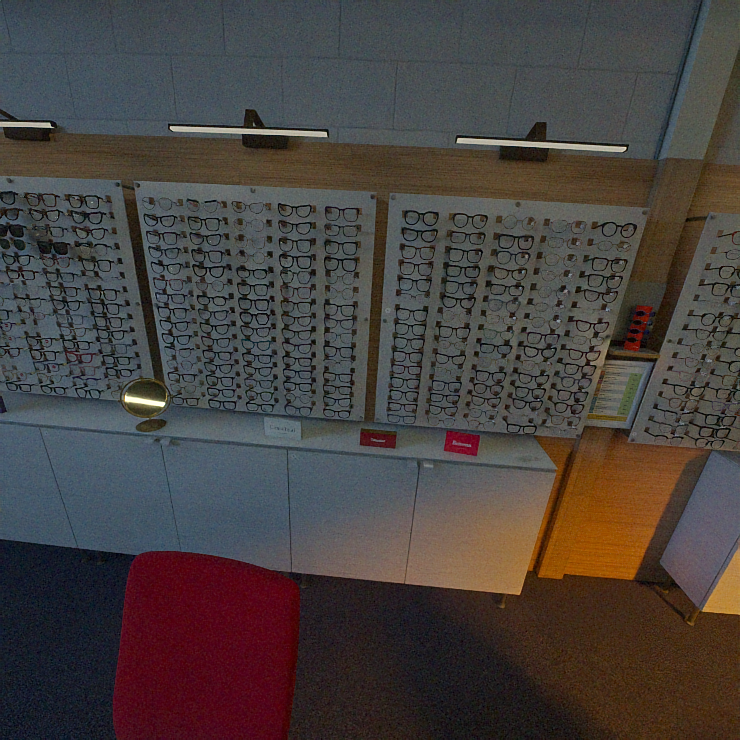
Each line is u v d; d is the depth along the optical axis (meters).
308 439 1.584
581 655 1.628
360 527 1.657
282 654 0.794
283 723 0.793
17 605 1.690
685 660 1.625
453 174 1.380
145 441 1.540
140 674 0.839
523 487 1.517
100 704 1.349
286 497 1.625
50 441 1.609
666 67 1.229
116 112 1.398
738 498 1.567
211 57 1.313
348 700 1.416
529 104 1.297
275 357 1.577
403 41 1.258
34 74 1.369
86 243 1.395
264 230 1.390
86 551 2.013
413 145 1.370
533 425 1.542
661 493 1.823
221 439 1.541
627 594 1.949
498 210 1.308
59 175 1.480
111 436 1.574
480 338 1.602
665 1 1.167
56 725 1.278
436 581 1.746
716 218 1.265
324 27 1.259
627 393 1.562
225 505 1.668
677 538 1.872
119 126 1.415
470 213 1.318
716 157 1.312
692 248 1.411
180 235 1.386
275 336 1.542
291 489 1.607
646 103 1.270
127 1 1.268
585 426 1.676
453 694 1.456
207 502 1.669
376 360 1.674
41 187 1.389
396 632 1.688
